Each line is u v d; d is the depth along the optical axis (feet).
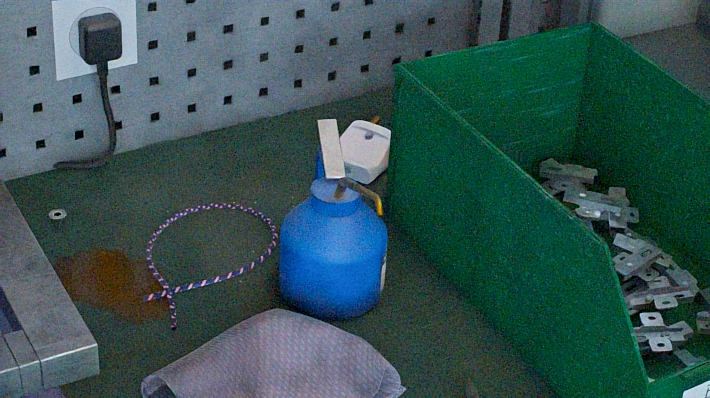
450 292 3.632
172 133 4.193
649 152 3.841
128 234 3.780
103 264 3.655
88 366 2.396
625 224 3.812
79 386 3.245
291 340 3.315
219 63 4.145
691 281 3.649
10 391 2.334
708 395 3.129
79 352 2.368
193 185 4.002
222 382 3.194
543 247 3.219
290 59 4.273
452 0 4.479
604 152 4.035
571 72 3.996
